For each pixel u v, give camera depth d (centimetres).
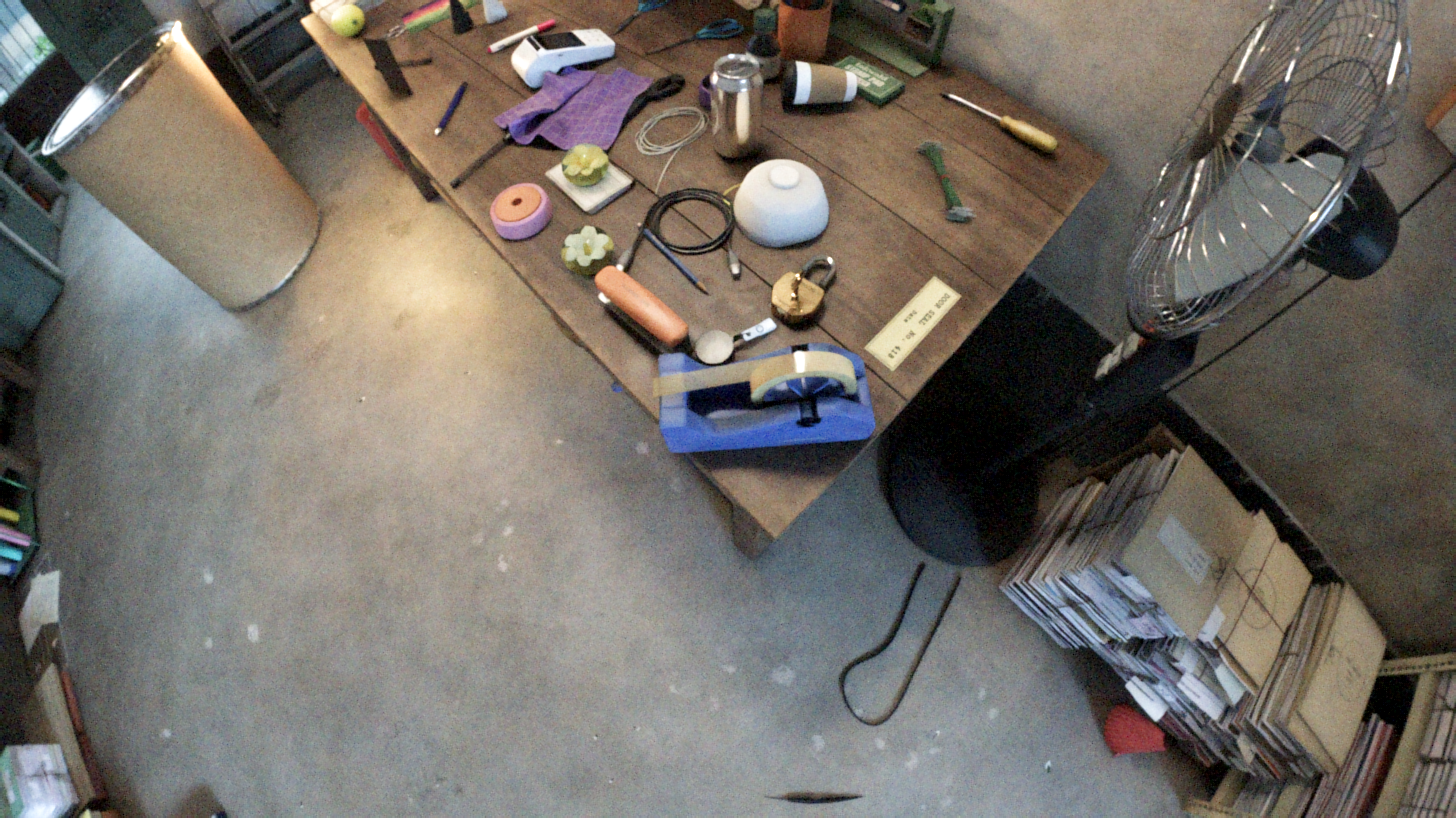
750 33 82.5
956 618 112.3
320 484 126.9
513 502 125.4
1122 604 80.2
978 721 102.1
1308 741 56.7
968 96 75.2
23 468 117.0
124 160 88.3
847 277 59.8
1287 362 63.5
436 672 107.7
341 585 115.5
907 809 94.7
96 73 128.9
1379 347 47.6
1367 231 27.1
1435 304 36.8
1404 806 35.7
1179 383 79.0
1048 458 127.8
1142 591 73.9
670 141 70.0
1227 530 74.2
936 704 104.4
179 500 123.5
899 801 95.6
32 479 123.6
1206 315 31.6
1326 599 69.2
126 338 151.8
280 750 95.9
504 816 94.2
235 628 108.5
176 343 149.1
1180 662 76.5
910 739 101.4
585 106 73.6
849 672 108.3
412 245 161.5
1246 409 75.2
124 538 116.8
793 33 73.3
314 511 123.6
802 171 59.4
